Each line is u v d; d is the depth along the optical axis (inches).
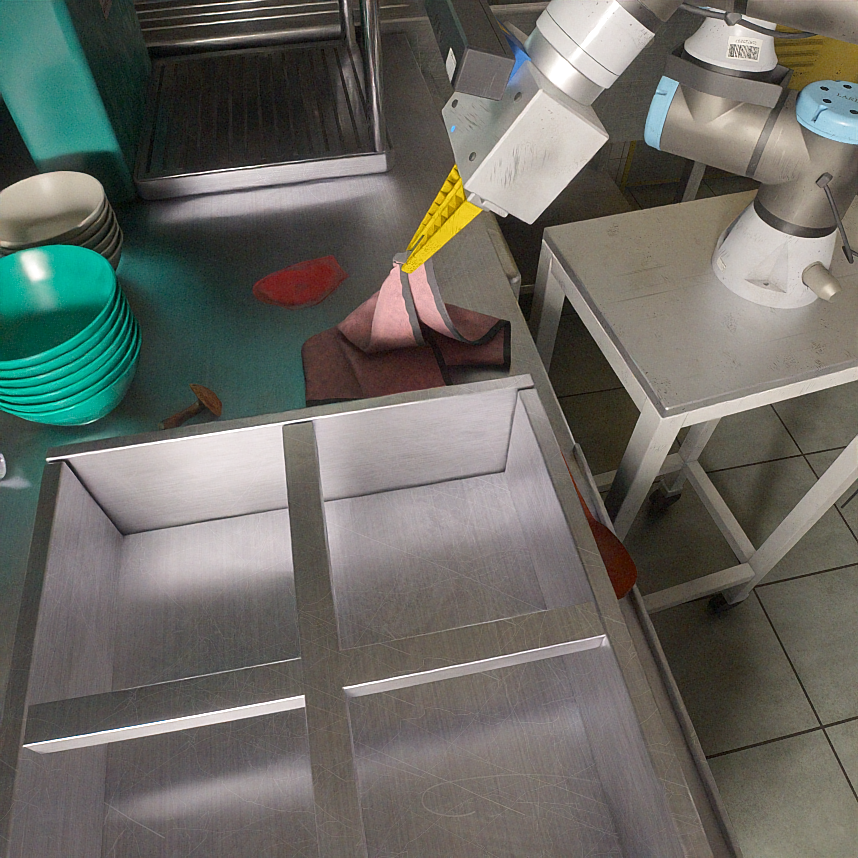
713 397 25.02
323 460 19.19
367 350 23.62
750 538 58.60
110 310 20.28
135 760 16.19
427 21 44.65
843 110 22.55
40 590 14.57
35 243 23.12
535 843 15.13
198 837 15.17
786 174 24.60
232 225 30.00
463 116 17.82
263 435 17.74
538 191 17.13
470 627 14.11
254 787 15.85
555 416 23.21
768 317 27.66
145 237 29.52
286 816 15.47
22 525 20.54
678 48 26.13
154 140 32.58
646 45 16.24
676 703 16.96
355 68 37.23
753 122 24.17
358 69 37.20
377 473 20.28
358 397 23.60
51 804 13.22
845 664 51.60
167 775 15.99
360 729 16.70
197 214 30.55
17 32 24.33
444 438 19.51
